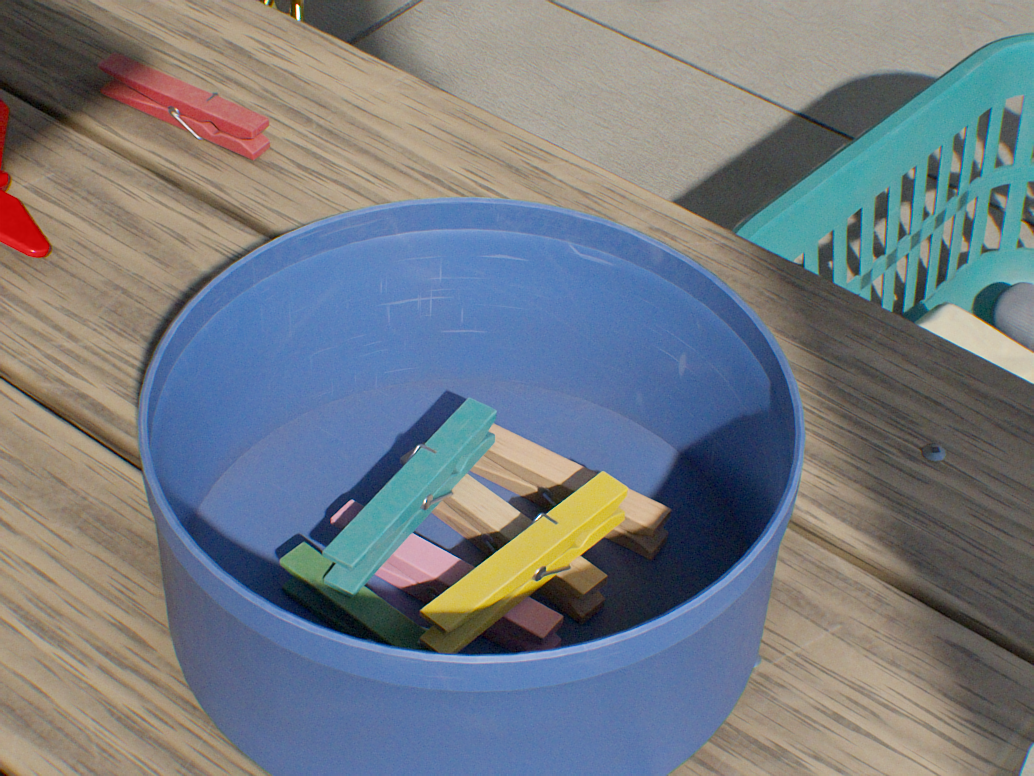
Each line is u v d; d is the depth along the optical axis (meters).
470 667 0.476
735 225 2.069
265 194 0.717
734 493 0.599
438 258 0.607
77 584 0.586
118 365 0.652
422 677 0.479
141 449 0.519
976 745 0.555
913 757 0.552
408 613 0.573
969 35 2.339
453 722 0.494
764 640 0.580
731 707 0.554
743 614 0.523
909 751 0.553
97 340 0.660
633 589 0.582
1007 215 1.965
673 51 2.288
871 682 0.570
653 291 0.593
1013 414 0.650
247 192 0.717
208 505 0.600
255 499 0.602
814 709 0.563
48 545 0.596
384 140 0.741
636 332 0.608
